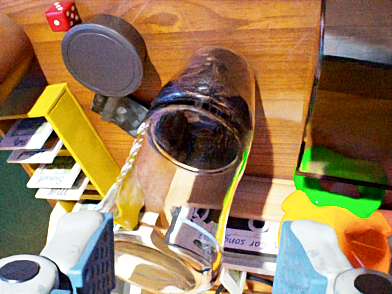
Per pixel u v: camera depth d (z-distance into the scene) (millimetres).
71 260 81
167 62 287
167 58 284
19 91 346
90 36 258
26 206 574
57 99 316
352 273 79
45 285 72
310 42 246
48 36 296
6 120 344
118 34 253
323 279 79
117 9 265
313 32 240
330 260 84
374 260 248
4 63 278
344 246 253
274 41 252
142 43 275
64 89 324
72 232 92
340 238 256
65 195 356
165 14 258
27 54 302
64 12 259
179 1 249
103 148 371
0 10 289
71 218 98
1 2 283
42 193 368
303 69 261
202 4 247
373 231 262
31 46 306
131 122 332
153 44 278
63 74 322
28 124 338
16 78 295
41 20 287
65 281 79
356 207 271
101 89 291
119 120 337
